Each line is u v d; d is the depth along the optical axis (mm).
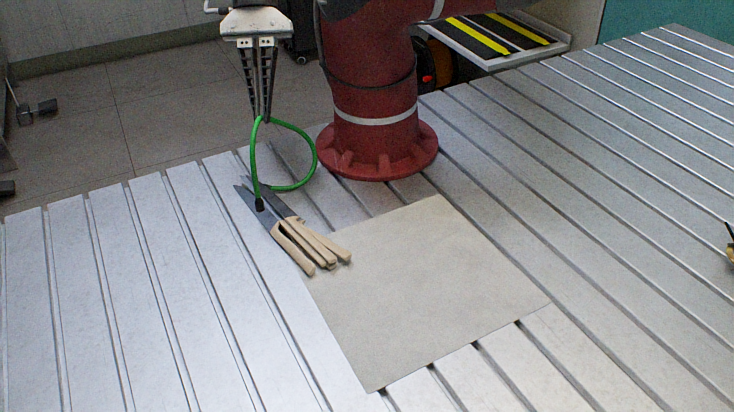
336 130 924
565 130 995
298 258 749
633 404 581
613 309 680
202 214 846
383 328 668
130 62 3003
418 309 689
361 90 833
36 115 2587
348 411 587
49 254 806
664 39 1284
